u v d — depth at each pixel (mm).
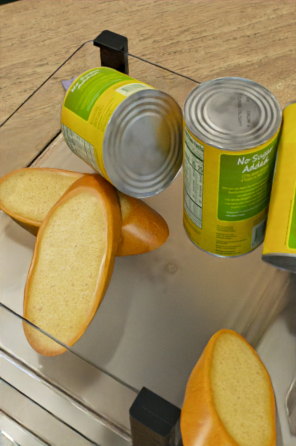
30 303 513
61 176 605
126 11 1192
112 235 542
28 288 519
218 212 543
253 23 1164
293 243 487
